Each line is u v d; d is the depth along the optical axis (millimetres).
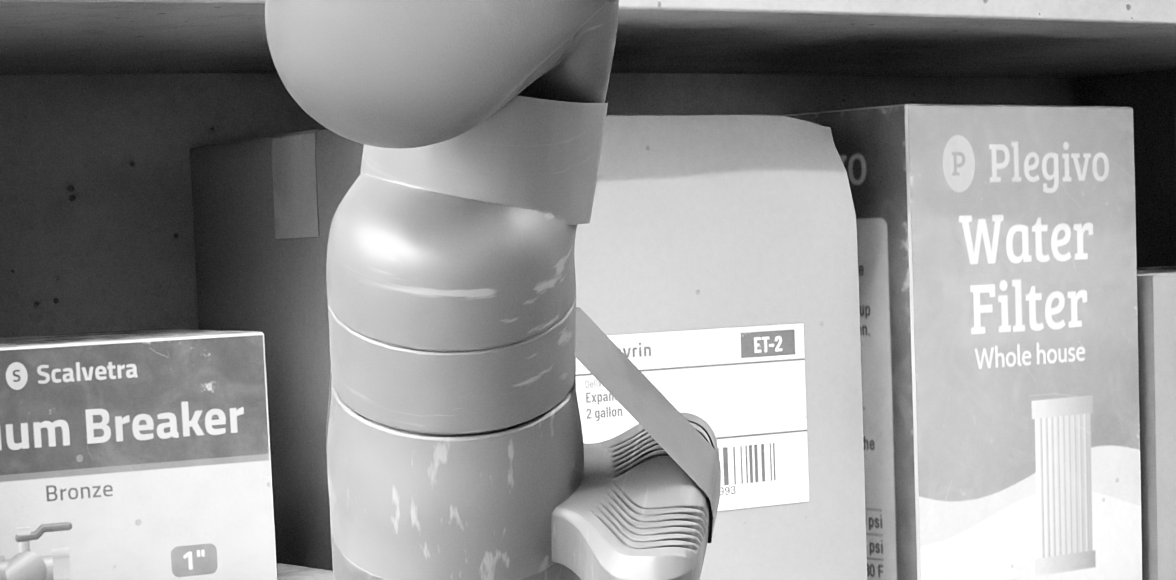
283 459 1277
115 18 1055
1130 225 1411
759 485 1248
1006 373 1359
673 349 1215
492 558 749
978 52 1474
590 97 719
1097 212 1394
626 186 1194
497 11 639
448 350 712
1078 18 1269
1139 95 1715
